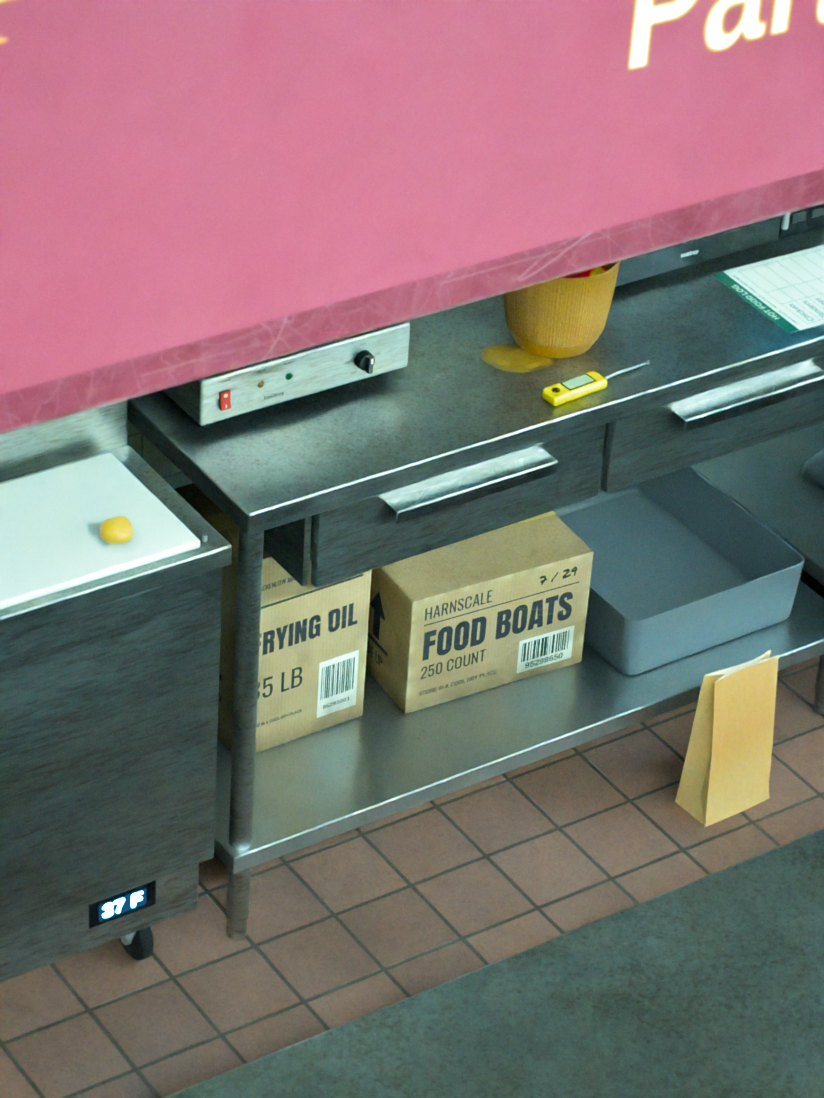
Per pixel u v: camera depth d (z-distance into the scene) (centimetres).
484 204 186.7
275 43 171.6
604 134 189.4
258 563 473.6
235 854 503.7
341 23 173.5
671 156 193.7
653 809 551.4
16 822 462.6
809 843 341.1
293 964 512.2
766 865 337.6
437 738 532.1
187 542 453.0
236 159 174.2
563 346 499.3
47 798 463.7
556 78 184.8
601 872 536.3
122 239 172.6
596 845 542.2
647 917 329.3
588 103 187.3
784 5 192.5
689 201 196.6
